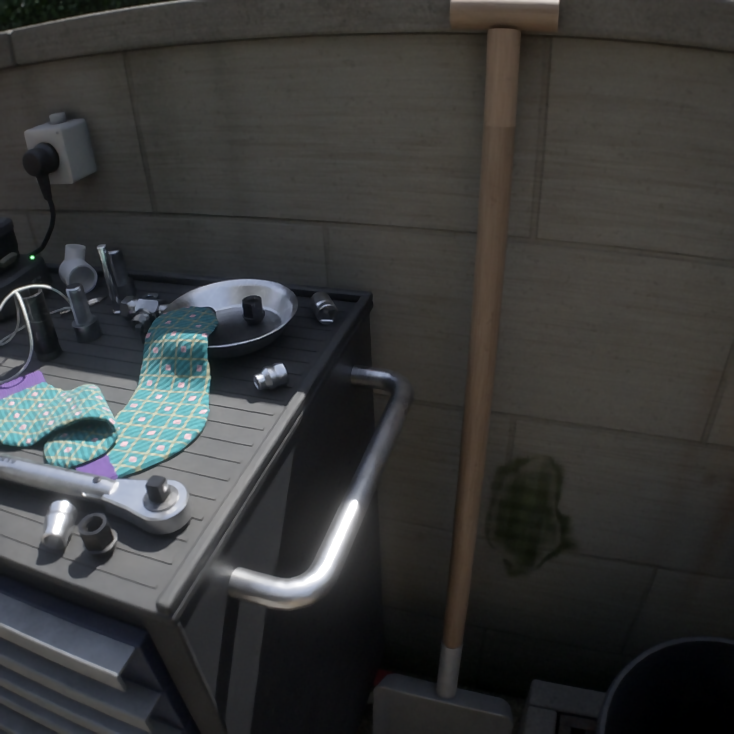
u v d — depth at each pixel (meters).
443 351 0.799
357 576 0.860
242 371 0.620
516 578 1.000
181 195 0.790
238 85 0.682
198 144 0.741
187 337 0.596
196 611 0.422
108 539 0.422
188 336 0.597
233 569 0.473
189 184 0.777
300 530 0.609
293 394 0.583
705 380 0.703
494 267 0.633
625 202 0.623
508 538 0.949
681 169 0.585
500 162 0.584
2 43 0.723
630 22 0.516
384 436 0.601
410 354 0.818
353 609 0.865
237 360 0.638
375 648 1.063
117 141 0.773
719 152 0.562
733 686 0.650
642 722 0.714
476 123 0.628
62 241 0.900
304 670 0.682
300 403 0.554
